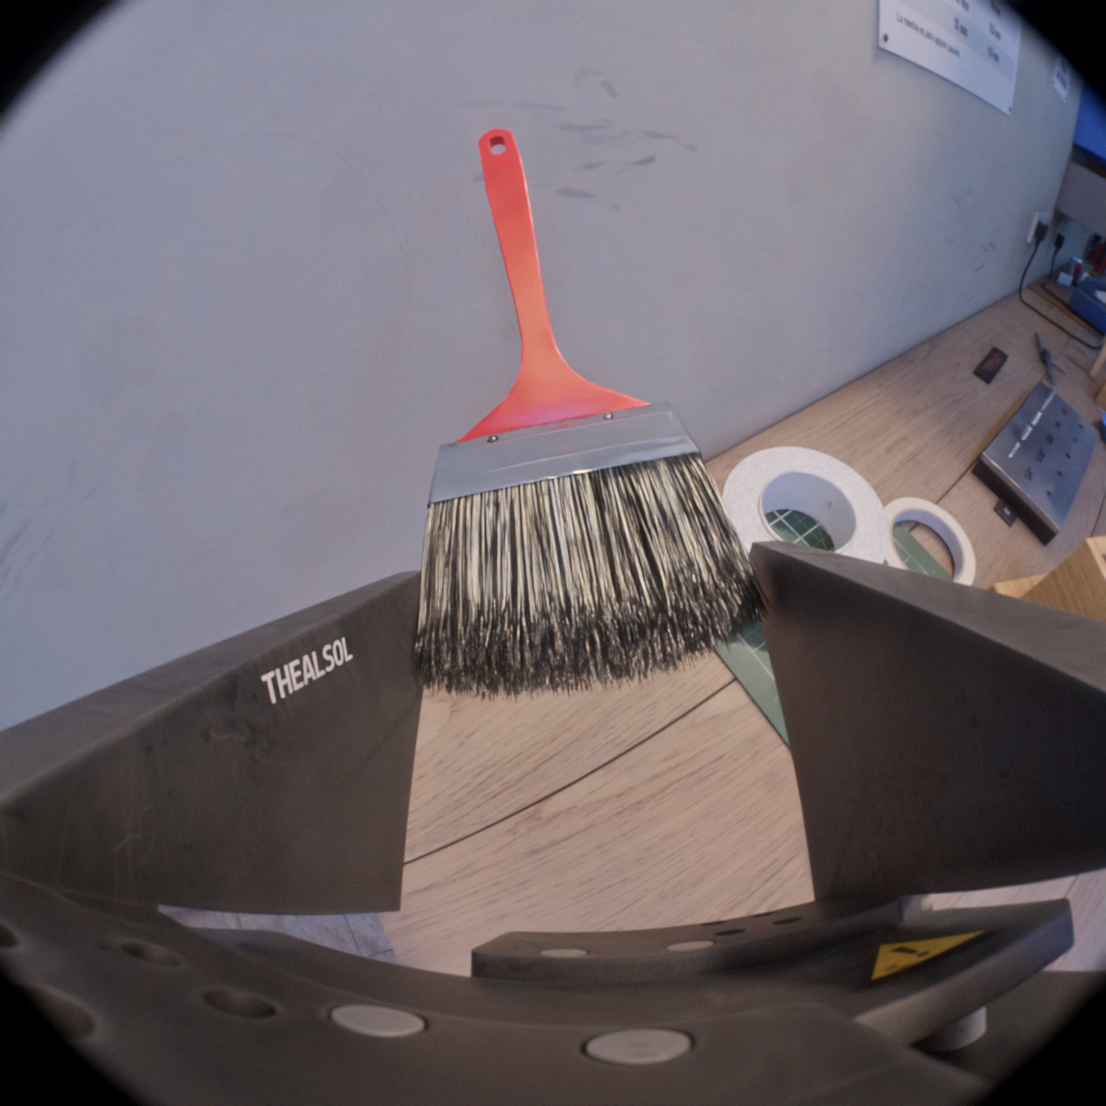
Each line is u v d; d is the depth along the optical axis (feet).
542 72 0.417
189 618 0.778
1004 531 1.013
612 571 0.304
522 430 0.397
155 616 0.719
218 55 0.216
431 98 0.395
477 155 0.487
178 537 0.651
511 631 0.289
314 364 0.604
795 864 0.711
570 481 0.352
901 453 1.250
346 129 0.379
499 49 0.369
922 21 0.372
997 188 0.996
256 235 0.423
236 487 0.665
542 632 0.284
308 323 0.554
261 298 0.488
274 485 0.708
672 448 0.354
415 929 0.738
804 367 1.261
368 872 0.186
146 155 0.257
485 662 0.282
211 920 2.800
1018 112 0.658
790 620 0.246
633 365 0.936
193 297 0.427
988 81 0.529
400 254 0.552
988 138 0.752
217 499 0.656
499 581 0.312
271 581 0.846
